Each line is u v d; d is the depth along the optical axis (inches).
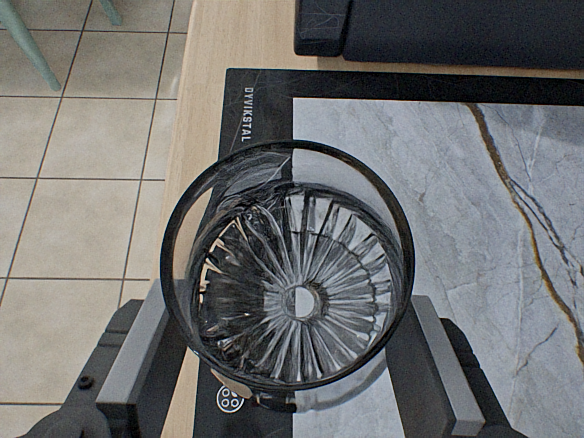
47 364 43.26
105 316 45.61
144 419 2.90
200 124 13.25
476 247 11.56
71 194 51.72
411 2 11.87
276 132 13.00
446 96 13.92
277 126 13.10
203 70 14.21
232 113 13.24
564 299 11.02
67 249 48.68
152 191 52.35
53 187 52.03
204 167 12.59
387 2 11.87
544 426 9.69
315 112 13.32
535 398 9.94
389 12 12.17
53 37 62.78
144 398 2.87
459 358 3.50
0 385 42.20
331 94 13.74
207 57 14.47
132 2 66.66
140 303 3.76
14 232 49.29
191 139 13.00
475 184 12.43
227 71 13.98
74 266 47.85
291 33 15.13
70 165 53.46
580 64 13.98
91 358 3.17
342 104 13.50
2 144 54.39
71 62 60.86
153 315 3.42
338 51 13.57
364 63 14.66
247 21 15.31
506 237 11.73
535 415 9.78
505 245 11.62
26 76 59.38
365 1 11.84
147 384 2.92
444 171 12.57
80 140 55.13
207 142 12.98
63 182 52.38
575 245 11.71
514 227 11.87
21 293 46.27
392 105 13.57
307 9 12.12
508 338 10.53
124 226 50.20
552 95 14.14
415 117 13.40
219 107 13.57
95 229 49.88
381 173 12.45
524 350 10.42
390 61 13.90
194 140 12.99
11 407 41.40
